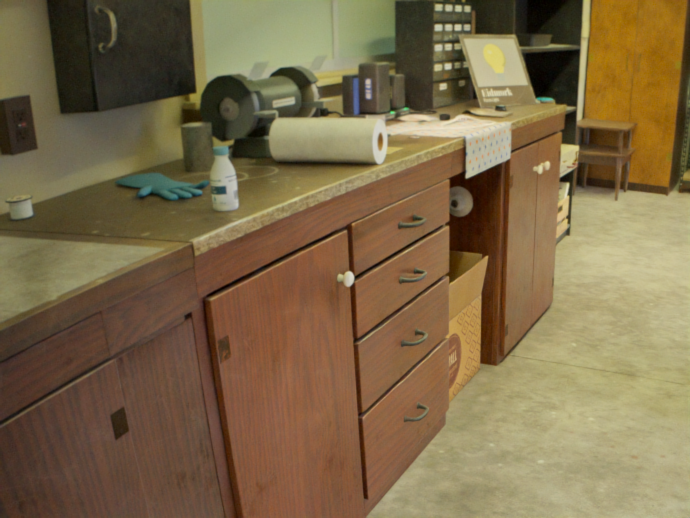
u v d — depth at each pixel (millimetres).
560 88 4361
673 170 6074
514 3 3095
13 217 1413
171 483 1345
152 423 1267
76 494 1101
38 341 973
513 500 2273
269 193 1556
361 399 1974
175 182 1605
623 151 5711
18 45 1392
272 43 2324
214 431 1440
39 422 1007
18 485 989
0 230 1349
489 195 2740
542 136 2989
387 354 2065
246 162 1884
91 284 1055
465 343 2821
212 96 1803
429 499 2262
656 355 3220
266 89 1864
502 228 2809
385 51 3083
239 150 1942
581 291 3877
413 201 2021
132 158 1799
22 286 1048
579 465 2451
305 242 1575
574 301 3745
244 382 1474
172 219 1376
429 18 2736
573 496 2302
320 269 1655
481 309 2969
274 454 1628
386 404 2120
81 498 1112
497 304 2939
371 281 1893
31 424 993
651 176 5958
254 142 1923
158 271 1174
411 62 2840
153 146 1857
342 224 1702
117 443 1169
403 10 2747
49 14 1435
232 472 1506
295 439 1699
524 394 2862
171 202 1500
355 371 1938
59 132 1562
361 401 1977
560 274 4103
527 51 3389
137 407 1223
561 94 4377
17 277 1086
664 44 5477
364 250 1825
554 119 3100
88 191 1628
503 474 2391
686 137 5910
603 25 5542
